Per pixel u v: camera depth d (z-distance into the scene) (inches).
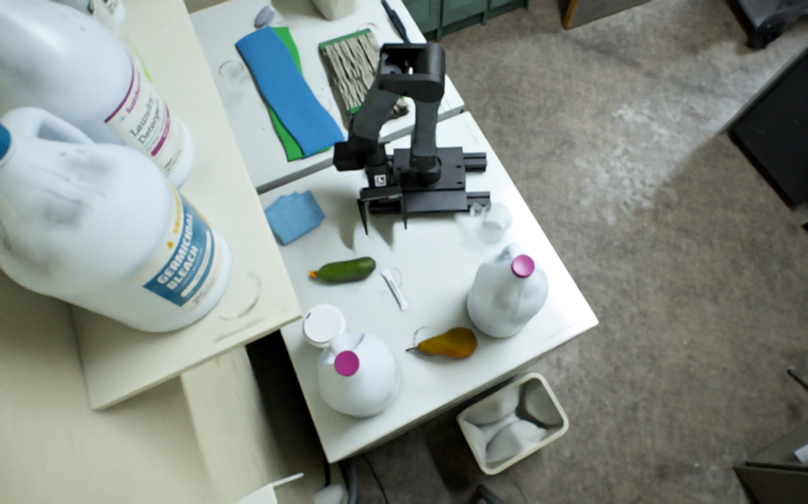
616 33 109.24
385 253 46.38
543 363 80.78
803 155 84.77
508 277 34.63
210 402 34.43
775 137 88.27
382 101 35.13
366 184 49.27
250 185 25.46
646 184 94.25
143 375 21.66
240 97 53.29
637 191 93.63
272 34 56.00
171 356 22.00
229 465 32.99
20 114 14.53
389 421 40.55
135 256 16.28
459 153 48.64
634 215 91.62
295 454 50.52
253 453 38.51
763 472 68.44
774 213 92.13
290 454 48.70
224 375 39.66
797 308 84.97
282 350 66.75
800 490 62.86
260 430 42.68
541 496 73.13
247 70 54.76
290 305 22.99
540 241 47.07
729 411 78.19
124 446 22.37
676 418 77.68
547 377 79.91
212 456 31.01
